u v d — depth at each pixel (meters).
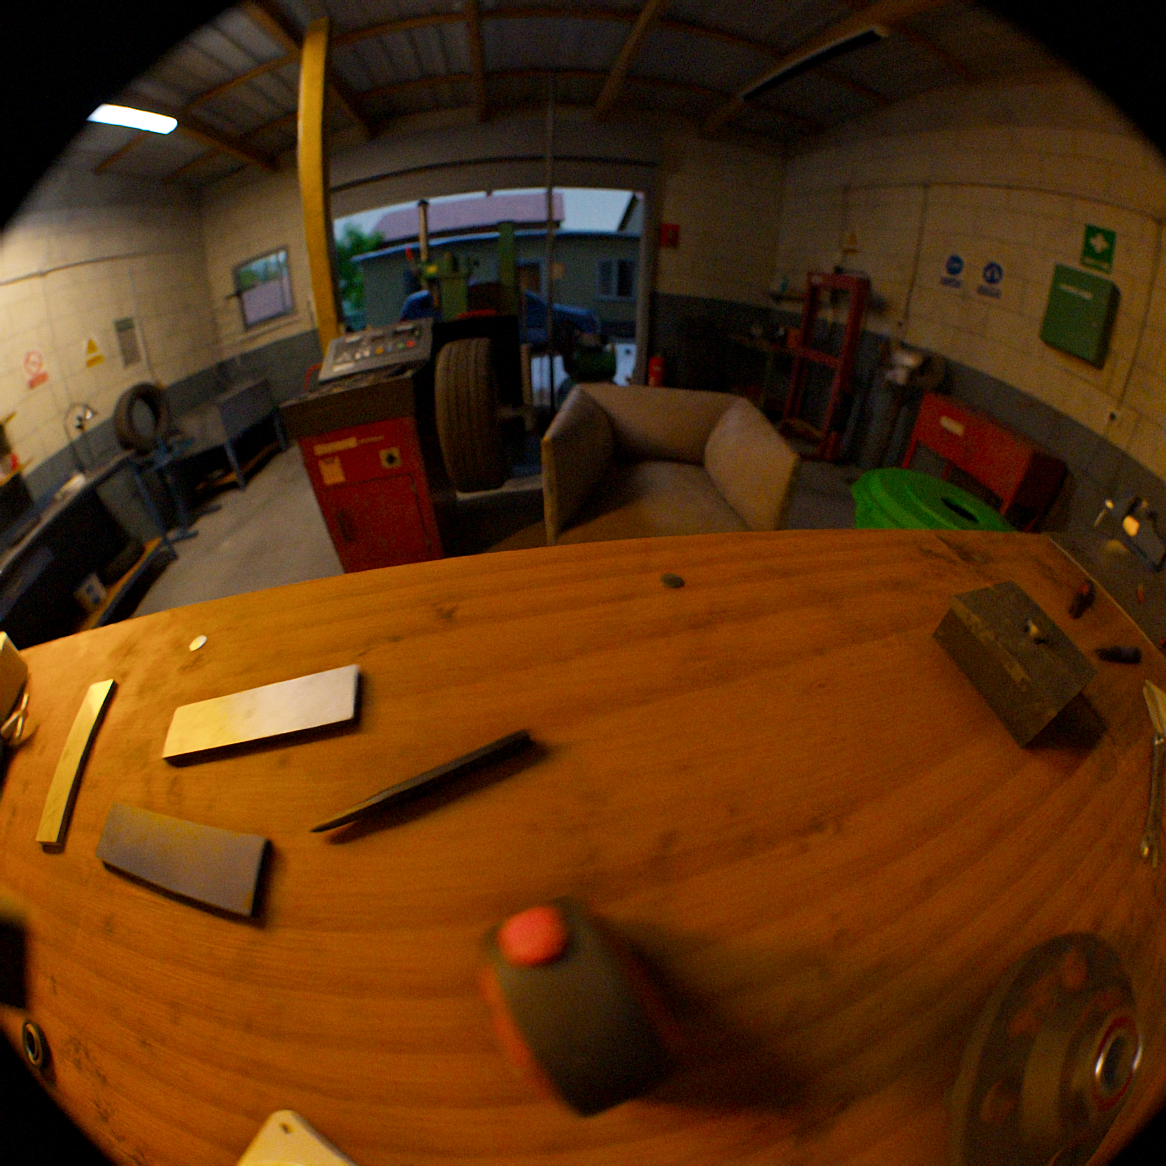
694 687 0.228
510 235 1.485
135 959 0.077
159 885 0.108
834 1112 0.076
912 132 1.069
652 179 2.456
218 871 0.124
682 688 0.228
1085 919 0.101
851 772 0.189
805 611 0.277
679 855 0.163
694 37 0.879
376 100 1.238
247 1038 0.078
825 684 0.231
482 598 0.276
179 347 1.923
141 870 0.108
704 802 0.180
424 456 1.417
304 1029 0.090
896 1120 0.066
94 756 0.147
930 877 0.144
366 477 1.370
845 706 0.219
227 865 0.128
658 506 1.232
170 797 0.147
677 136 2.168
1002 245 1.077
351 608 0.266
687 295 3.428
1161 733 0.168
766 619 0.270
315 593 0.278
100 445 1.340
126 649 0.221
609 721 0.211
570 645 0.248
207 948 0.100
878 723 0.210
